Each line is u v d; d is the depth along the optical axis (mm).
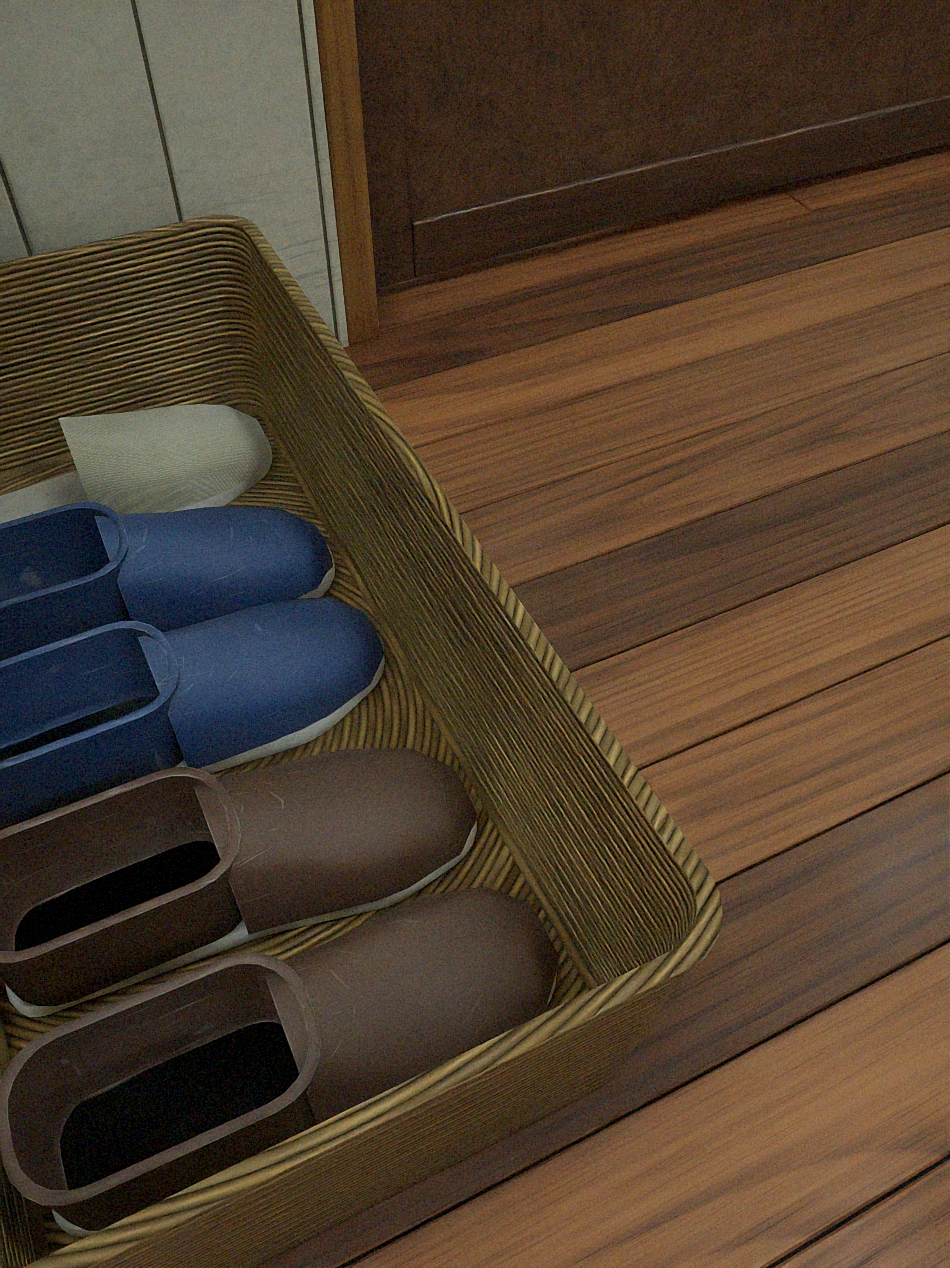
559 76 906
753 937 570
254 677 608
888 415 864
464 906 527
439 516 557
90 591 639
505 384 891
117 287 755
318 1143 352
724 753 648
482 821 609
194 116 738
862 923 575
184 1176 445
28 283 726
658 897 448
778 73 1004
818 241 1046
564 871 539
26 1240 457
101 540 694
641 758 645
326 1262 469
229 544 681
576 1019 380
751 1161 496
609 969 521
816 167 1099
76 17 664
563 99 923
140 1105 492
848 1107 512
